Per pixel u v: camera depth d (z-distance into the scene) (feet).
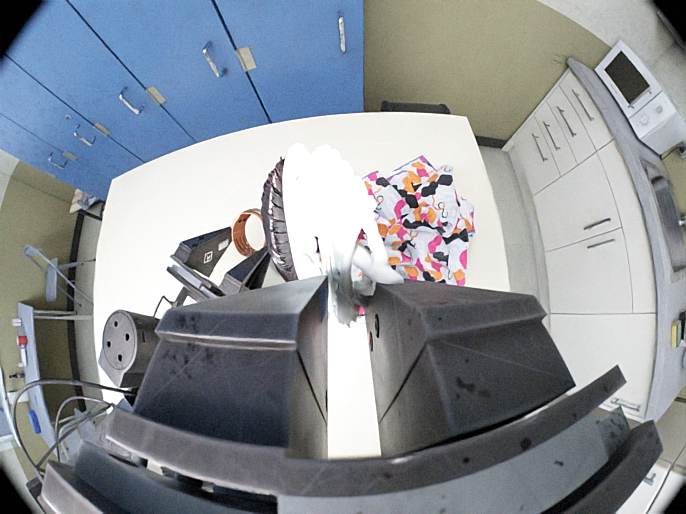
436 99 3.281
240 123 2.011
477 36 1.856
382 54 2.433
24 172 1.760
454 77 2.719
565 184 2.709
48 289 2.922
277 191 0.468
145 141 1.821
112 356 0.416
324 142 1.581
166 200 1.588
